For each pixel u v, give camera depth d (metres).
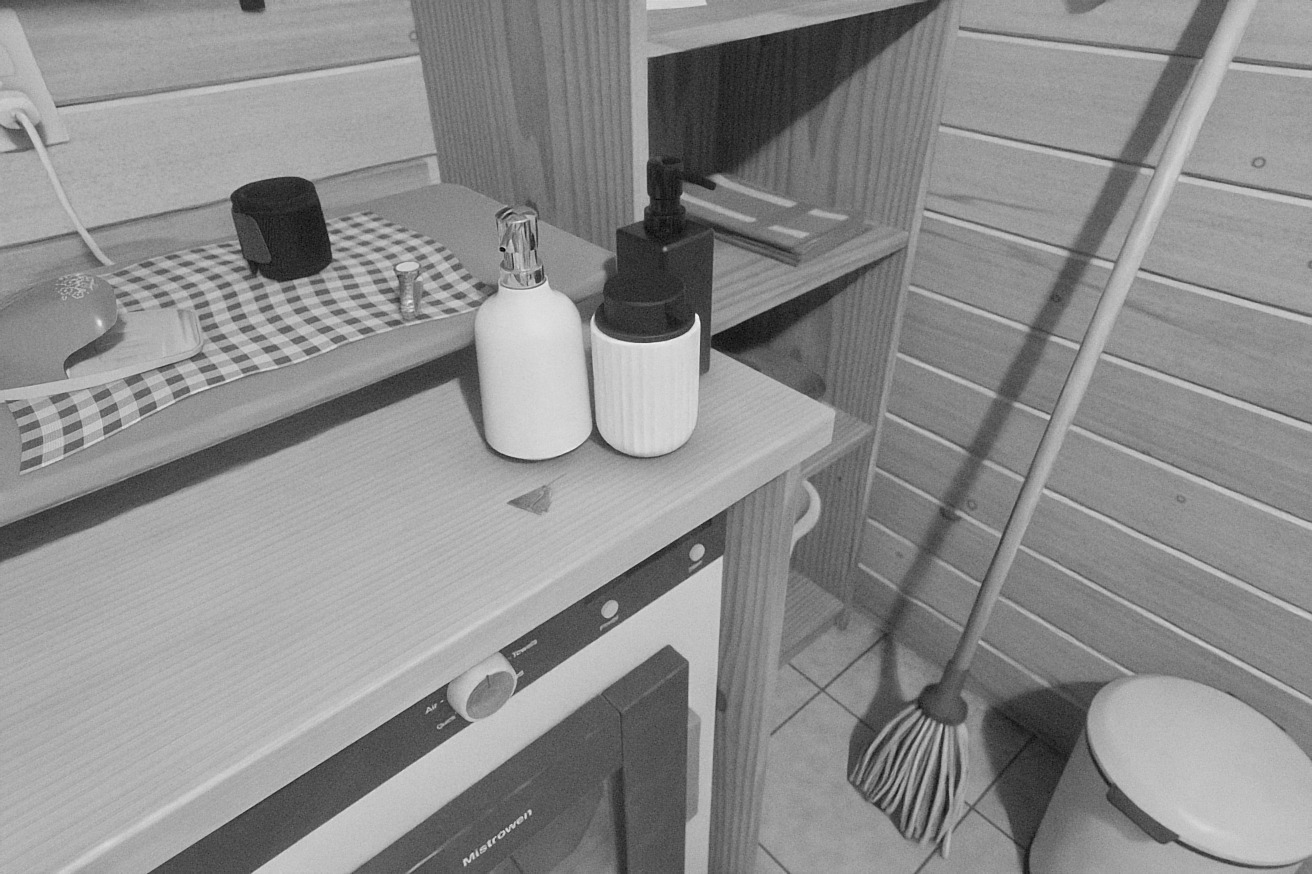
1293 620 1.071
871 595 1.652
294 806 0.567
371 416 0.689
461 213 0.839
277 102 0.939
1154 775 1.003
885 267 1.250
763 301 1.033
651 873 0.943
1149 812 0.986
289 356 0.601
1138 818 0.982
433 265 0.731
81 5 0.797
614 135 0.800
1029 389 1.216
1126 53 0.967
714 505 0.622
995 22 1.058
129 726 0.448
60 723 0.451
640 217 0.829
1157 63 0.947
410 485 0.612
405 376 0.741
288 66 0.932
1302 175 0.890
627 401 0.591
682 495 0.598
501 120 0.939
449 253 0.751
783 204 1.242
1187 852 0.976
